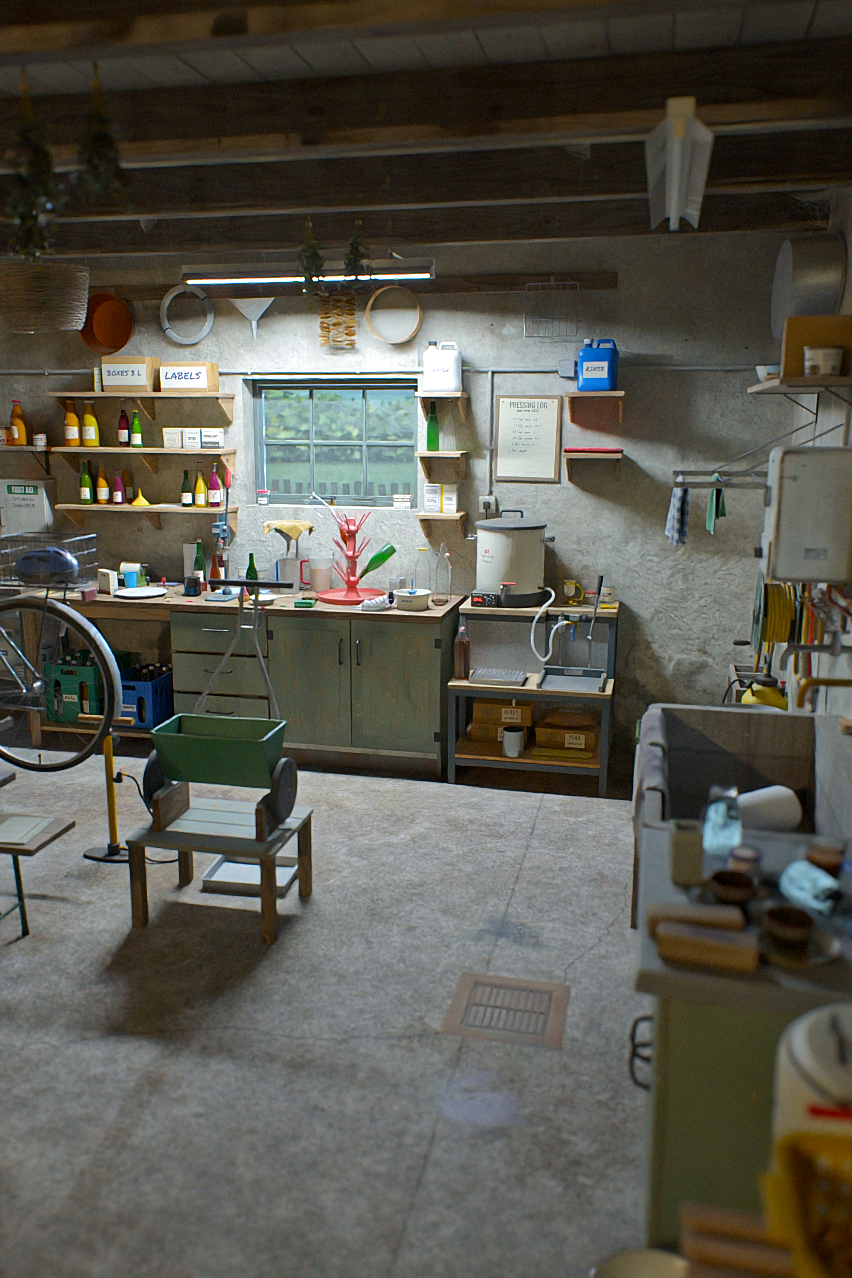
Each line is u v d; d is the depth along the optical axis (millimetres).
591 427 5324
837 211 4089
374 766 5353
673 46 2783
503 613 5202
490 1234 2336
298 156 3057
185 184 3974
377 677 5182
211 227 4866
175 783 3796
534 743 5293
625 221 4450
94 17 2189
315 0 2081
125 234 4968
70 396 5699
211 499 5662
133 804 4882
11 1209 2412
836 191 4121
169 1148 2605
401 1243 2311
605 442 5323
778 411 5106
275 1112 2737
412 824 4648
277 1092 2816
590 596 5349
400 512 5645
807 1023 1576
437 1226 2358
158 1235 2334
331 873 4151
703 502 5272
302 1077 2879
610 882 4079
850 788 2696
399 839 4484
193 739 3616
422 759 5284
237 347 5667
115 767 5393
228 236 4856
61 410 5982
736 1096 1791
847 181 3464
